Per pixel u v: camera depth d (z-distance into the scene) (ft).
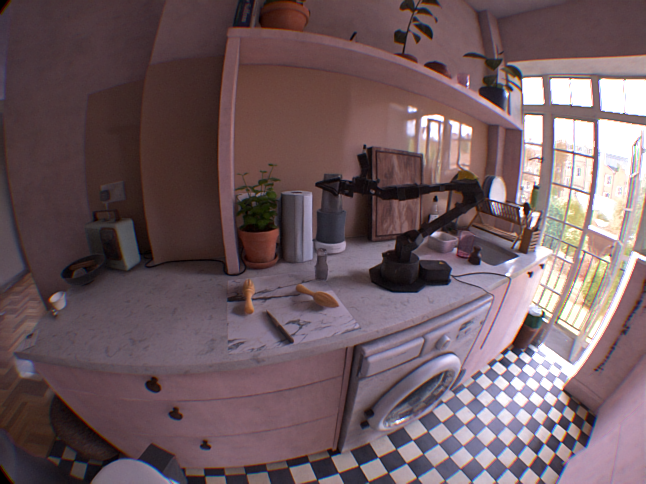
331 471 2.325
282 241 2.867
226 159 2.082
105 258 2.121
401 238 2.488
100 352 1.002
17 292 3.248
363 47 2.119
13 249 1.303
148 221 2.345
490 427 2.641
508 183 4.576
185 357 1.270
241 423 1.701
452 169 4.348
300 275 2.563
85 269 1.903
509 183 4.548
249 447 1.926
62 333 0.938
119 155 2.197
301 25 1.958
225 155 2.064
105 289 1.763
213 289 2.151
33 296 3.659
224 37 1.917
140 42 1.648
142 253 2.645
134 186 2.457
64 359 0.745
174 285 2.120
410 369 2.149
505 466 1.712
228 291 2.143
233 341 1.511
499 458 1.920
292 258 2.831
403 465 2.343
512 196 4.523
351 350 1.822
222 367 1.321
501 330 3.551
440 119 3.837
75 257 2.203
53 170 1.604
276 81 2.652
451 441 2.613
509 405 2.973
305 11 1.833
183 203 2.481
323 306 2.030
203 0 1.517
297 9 1.744
